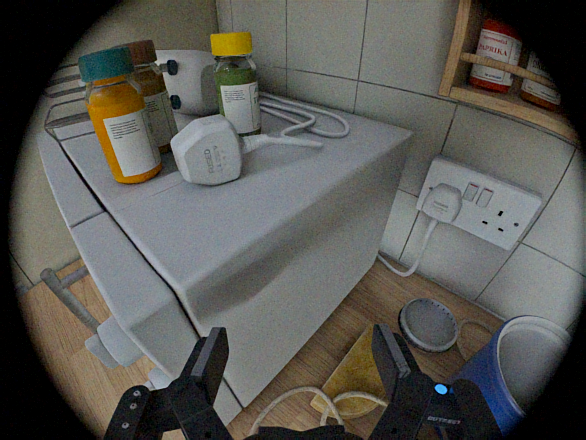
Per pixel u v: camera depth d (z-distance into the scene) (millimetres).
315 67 413
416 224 437
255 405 312
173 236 158
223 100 243
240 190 200
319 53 395
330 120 333
